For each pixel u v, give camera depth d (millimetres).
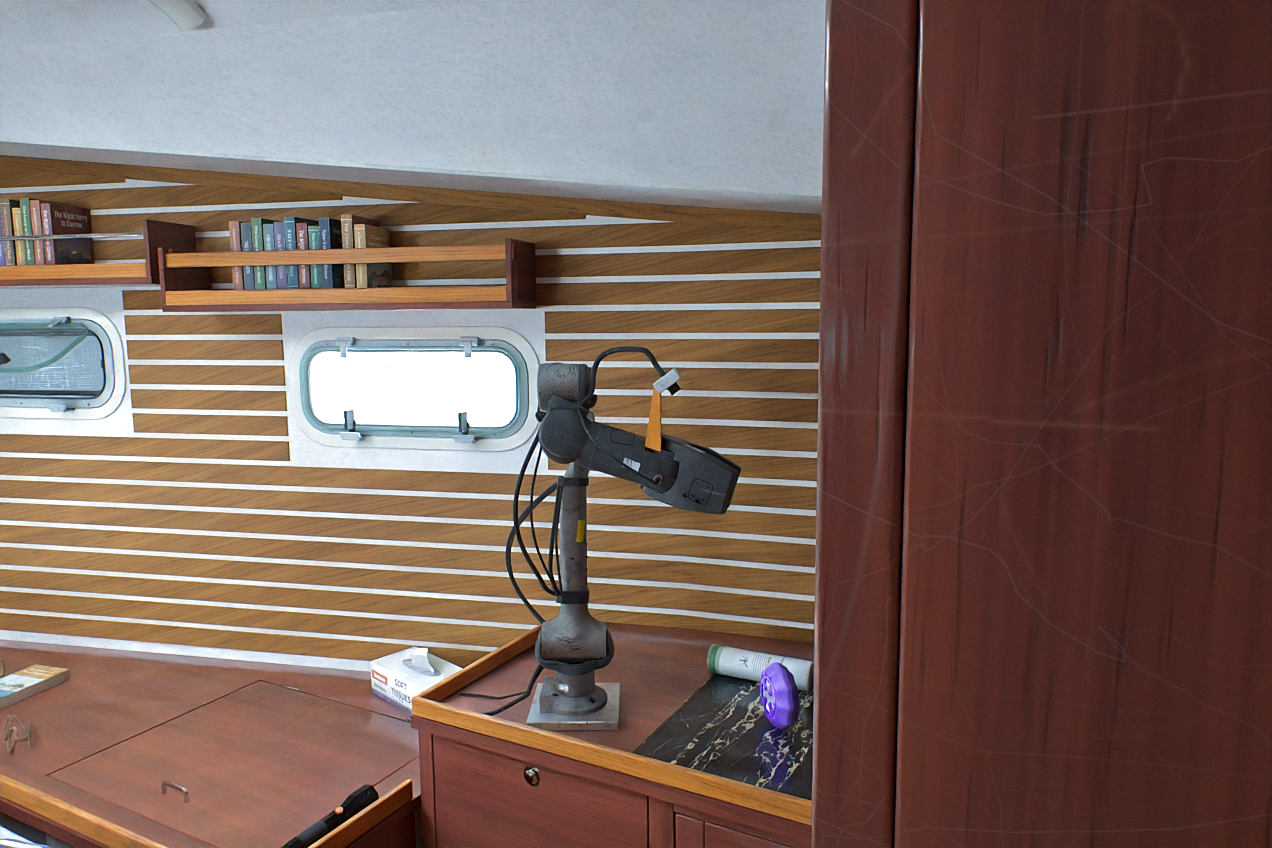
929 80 142
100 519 2093
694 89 1247
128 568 2092
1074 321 136
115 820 1405
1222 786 133
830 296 153
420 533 1904
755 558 1725
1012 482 143
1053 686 143
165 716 1767
